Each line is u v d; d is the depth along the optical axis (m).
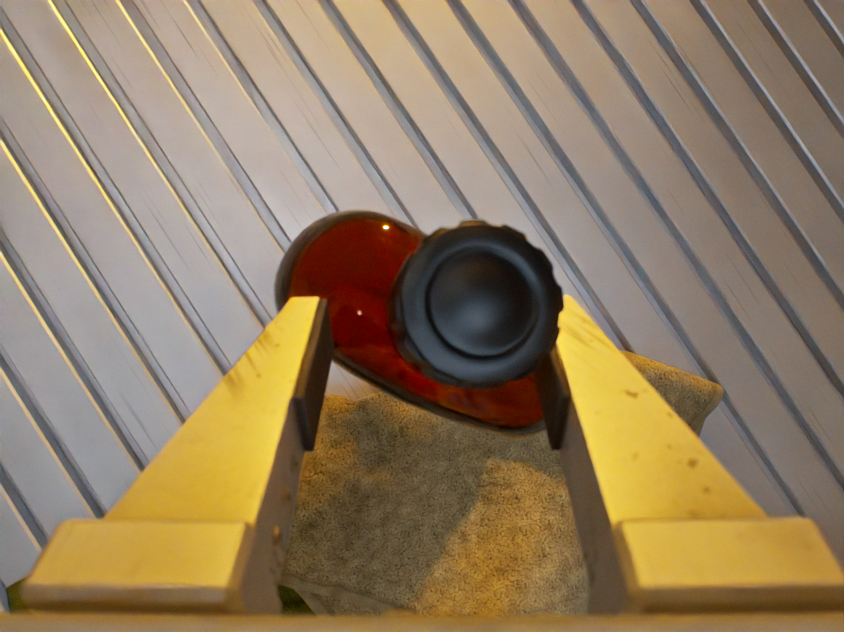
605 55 0.433
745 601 0.070
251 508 0.084
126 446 0.395
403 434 0.376
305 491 0.366
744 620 0.060
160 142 0.407
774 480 0.429
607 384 0.105
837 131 0.451
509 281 0.103
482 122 0.423
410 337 0.101
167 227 0.403
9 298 0.393
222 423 0.099
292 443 0.105
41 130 0.403
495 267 0.104
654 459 0.090
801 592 0.070
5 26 0.419
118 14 0.412
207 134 0.422
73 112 0.405
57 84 0.406
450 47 0.426
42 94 0.407
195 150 0.409
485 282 0.102
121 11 0.413
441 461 0.389
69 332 0.394
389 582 0.387
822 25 0.455
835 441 0.422
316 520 0.366
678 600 0.070
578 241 0.421
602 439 0.094
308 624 0.060
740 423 0.426
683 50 0.438
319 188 0.424
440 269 0.103
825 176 0.437
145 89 0.410
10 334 0.391
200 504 0.085
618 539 0.077
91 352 0.394
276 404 0.102
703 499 0.084
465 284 0.102
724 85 0.438
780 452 0.419
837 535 0.417
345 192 0.413
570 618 0.061
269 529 0.090
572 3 0.448
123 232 0.401
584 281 0.421
